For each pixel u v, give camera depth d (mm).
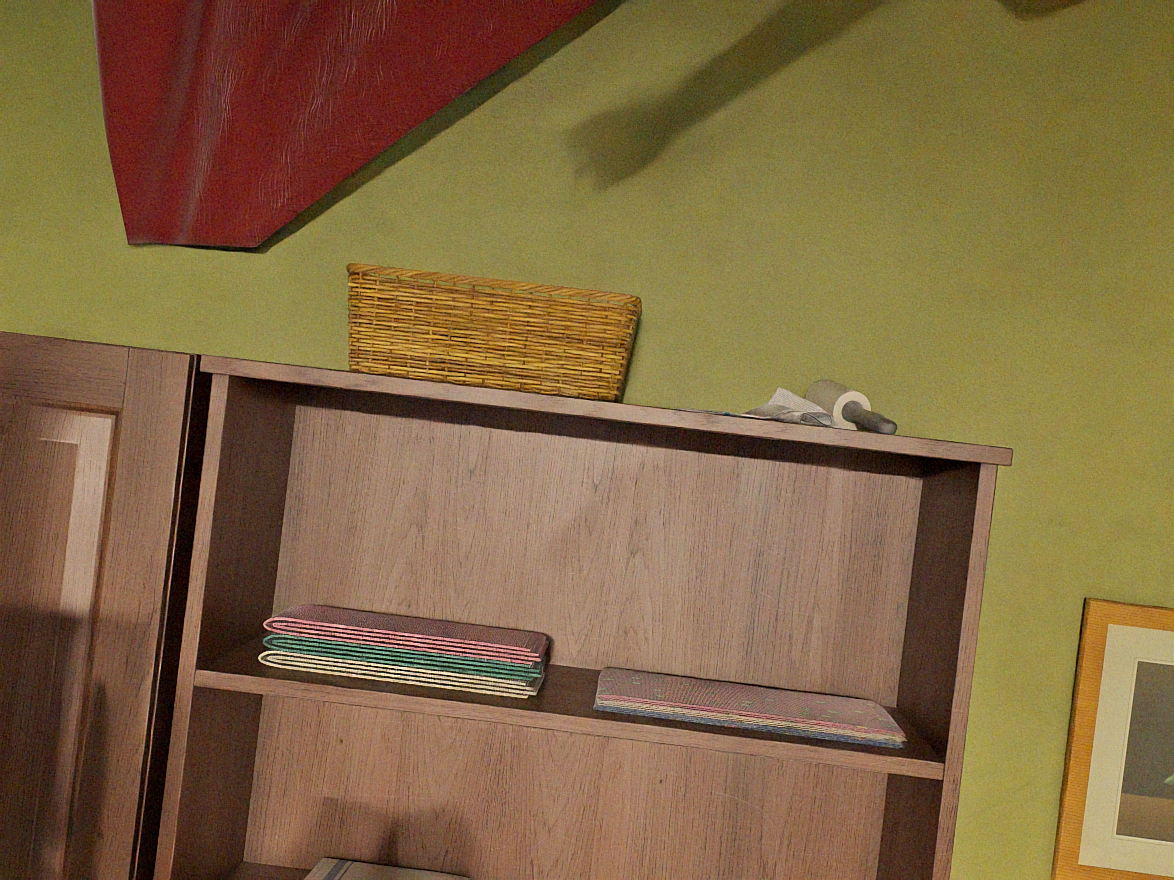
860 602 2108
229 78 2087
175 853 1804
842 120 2129
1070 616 2120
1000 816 2126
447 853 2135
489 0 2035
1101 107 2114
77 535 1781
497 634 1934
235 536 1899
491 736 2132
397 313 1848
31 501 1780
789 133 2132
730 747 1766
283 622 1870
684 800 2121
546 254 2148
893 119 2126
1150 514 2114
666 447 2119
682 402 2141
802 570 2112
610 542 2123
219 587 1854
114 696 1776
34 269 2180
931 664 1897
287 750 2144
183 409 1771
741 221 2136
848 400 1993
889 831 2050
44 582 1780
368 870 2083
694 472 2117
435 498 2133
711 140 2137
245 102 2083
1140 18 2111
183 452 1791
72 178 2176
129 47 2073
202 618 1797
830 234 2131
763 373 2136
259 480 1984
